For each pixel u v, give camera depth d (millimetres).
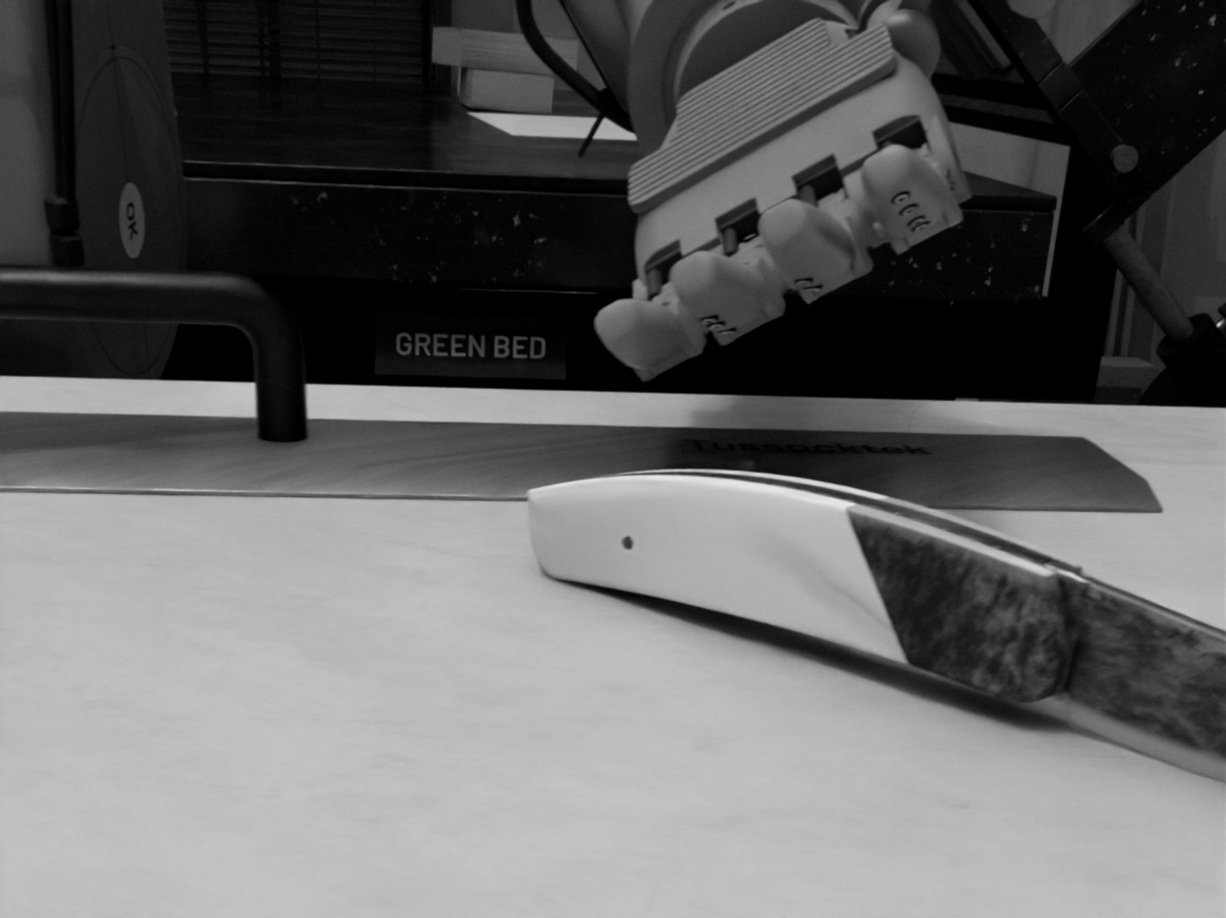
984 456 451
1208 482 464
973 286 1565
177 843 237
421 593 343
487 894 228
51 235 681
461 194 1481
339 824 245
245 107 2173
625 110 619
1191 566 388
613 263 1520
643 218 434
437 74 4044
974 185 1607
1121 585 372
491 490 411
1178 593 368
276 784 256
